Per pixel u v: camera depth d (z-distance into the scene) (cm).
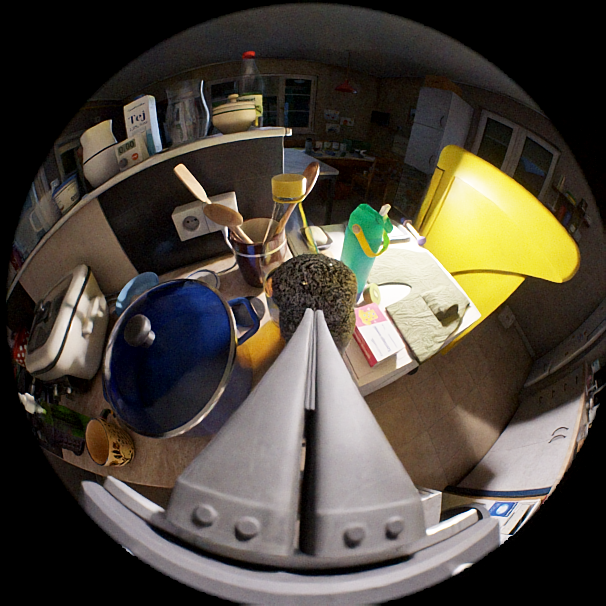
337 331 17.5
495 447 69.8
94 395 21.9
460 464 78.4
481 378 118.2
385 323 40.1
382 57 84.5
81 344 19.2
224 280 43.6
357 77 167.6
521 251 36.3
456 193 53.9
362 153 244.0
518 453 42.5
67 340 15.0
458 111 93.2
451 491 61.8
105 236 26.8
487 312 58.3
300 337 8.7
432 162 159.8
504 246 42.7
